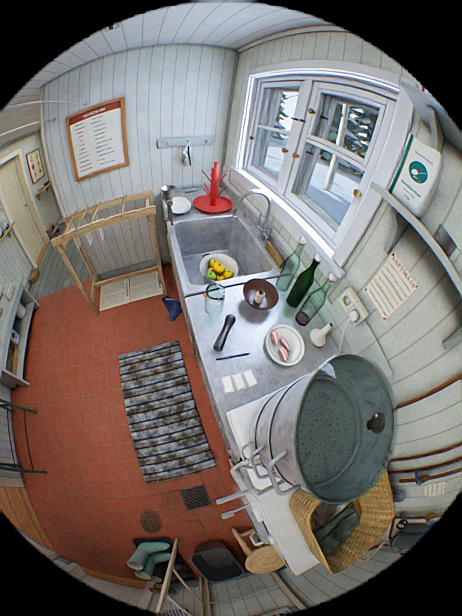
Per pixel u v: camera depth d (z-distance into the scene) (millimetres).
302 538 294
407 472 259
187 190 1459
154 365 1472
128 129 828
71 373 1283
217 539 701
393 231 335
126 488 865
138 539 576
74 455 887
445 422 174
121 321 1657
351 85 193
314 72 253
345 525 273
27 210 1502
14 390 946
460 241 135
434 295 273
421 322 333
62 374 1252
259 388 628
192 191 1423
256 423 415
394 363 451
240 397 605
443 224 181
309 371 678
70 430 1001
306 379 300
